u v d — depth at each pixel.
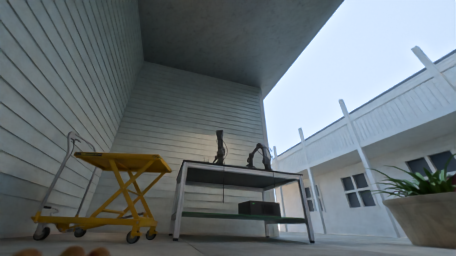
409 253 1.177
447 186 1.936
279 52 3.712
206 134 3.534
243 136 3.779
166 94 3.731
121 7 2.380
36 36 1.177
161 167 1.774
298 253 0.980
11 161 1.159
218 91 4.206
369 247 1.530
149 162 1.459
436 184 1.974
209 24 3.243
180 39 3.522
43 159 1.440
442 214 1.815
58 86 1.462
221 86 4.308
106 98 2.424
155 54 3.850
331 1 2.857
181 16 3.134
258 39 3.471
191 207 2.810
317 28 3.246
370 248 1.440
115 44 2.401
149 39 3.542
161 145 3.172
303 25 3.206
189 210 2.787
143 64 3.954
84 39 1.699
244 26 3.255
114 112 2.777
